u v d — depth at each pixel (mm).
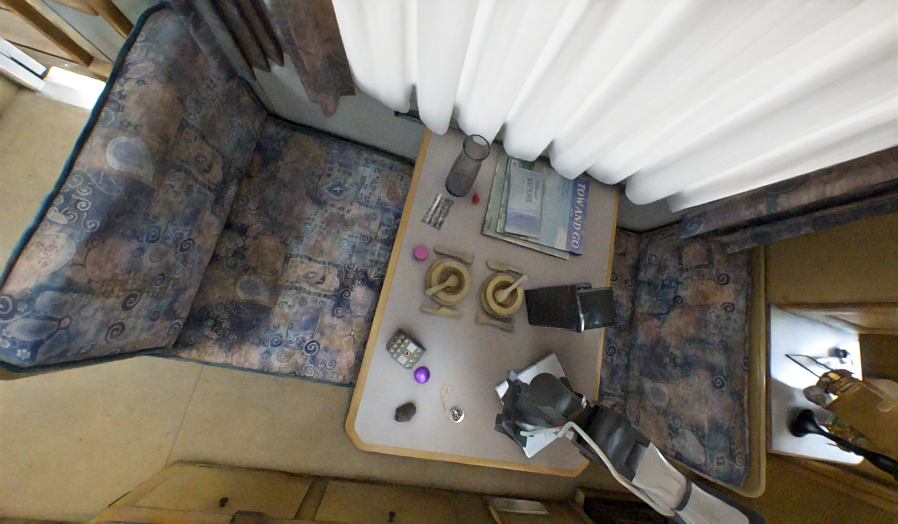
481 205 837
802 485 1405
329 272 962
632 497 1501
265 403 1232
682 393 930
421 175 809
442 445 714
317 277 952
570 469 779
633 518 1267
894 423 666
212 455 1164
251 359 877
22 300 506
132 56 603
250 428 1207
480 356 769
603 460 383
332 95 671
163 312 753
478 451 731
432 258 780
